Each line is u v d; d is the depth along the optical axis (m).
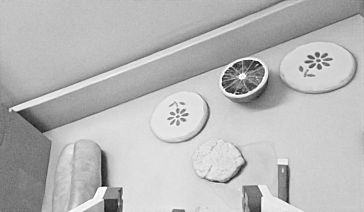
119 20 0.511
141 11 0.506
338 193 0.394
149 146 0.527
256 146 0.463
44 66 0.550
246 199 0.206
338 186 0.398
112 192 0.209
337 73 0.484
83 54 0.544
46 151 0.583
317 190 0.403
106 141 0.565
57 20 0.496
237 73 0.507
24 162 0.521
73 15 0.494
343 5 0.537
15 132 0.526
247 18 0.533
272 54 0.563
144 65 0.554
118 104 0.610
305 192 0.405
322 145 0.435
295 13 0.531
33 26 0.498
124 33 0.528
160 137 0.521
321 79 0.486
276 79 0.526
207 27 0.545
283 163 0.432
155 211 0.454
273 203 0.194
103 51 0.546
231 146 0.464
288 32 0.556
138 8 0.502
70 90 0.570
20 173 0.504
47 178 0.557
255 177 0.436
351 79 0.482
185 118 0.523
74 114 0.610
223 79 0.513
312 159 0.427
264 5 0.535
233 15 0.538
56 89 0.587
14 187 0.484
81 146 0.507
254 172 0.441
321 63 0.503
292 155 0.439
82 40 0.526
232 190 0.435
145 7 0.502
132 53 0.558
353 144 0.424
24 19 0.488
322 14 0.542
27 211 0.492
